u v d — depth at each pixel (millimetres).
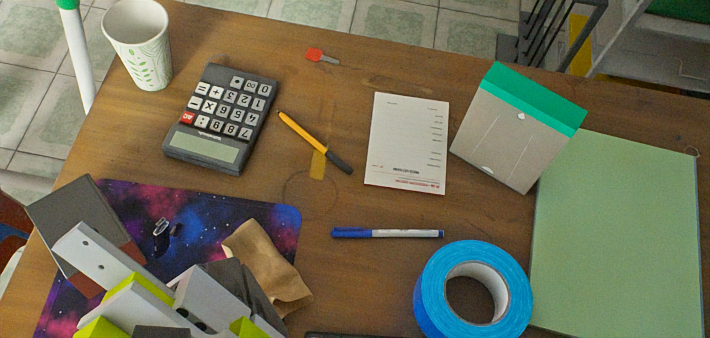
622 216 751
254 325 297
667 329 685
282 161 763
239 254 666
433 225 735
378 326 670
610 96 853
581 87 857
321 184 751
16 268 671
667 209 761
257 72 827
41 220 620
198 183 739
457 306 688
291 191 743
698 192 786
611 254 725
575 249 724
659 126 834
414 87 835
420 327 671
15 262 1584
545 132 653
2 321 643
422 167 769
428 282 647
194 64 826
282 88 817
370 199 746
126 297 262
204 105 771
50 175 1713
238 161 728
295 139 780
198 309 286
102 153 749
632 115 839
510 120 672
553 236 731
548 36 2004
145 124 774
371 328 669
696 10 1399
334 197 744
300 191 744
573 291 698
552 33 2011
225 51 840
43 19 1982
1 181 1688
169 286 307
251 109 778
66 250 275
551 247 723
